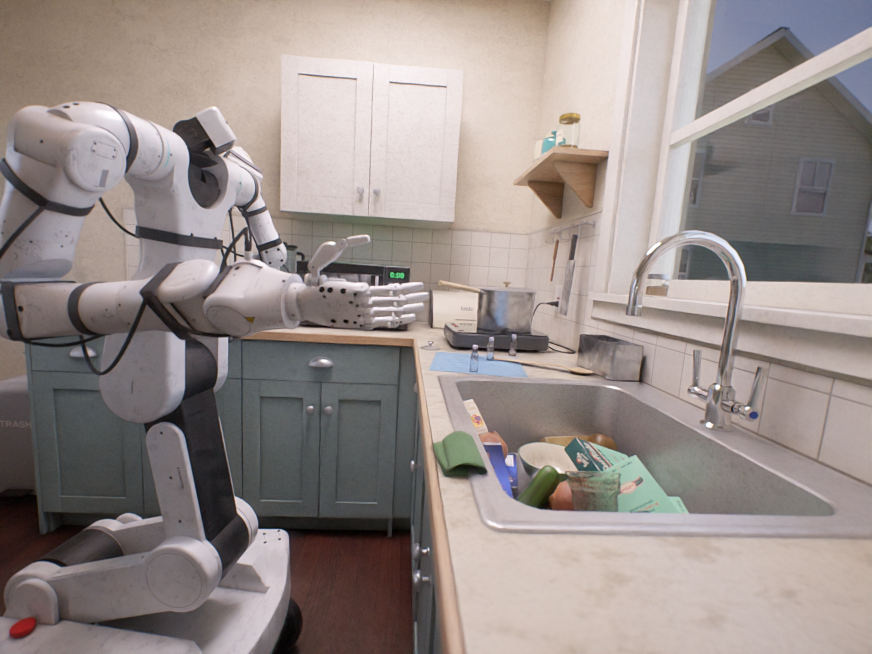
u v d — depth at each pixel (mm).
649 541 403
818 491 522
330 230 2119
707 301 984
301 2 1966
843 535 427
